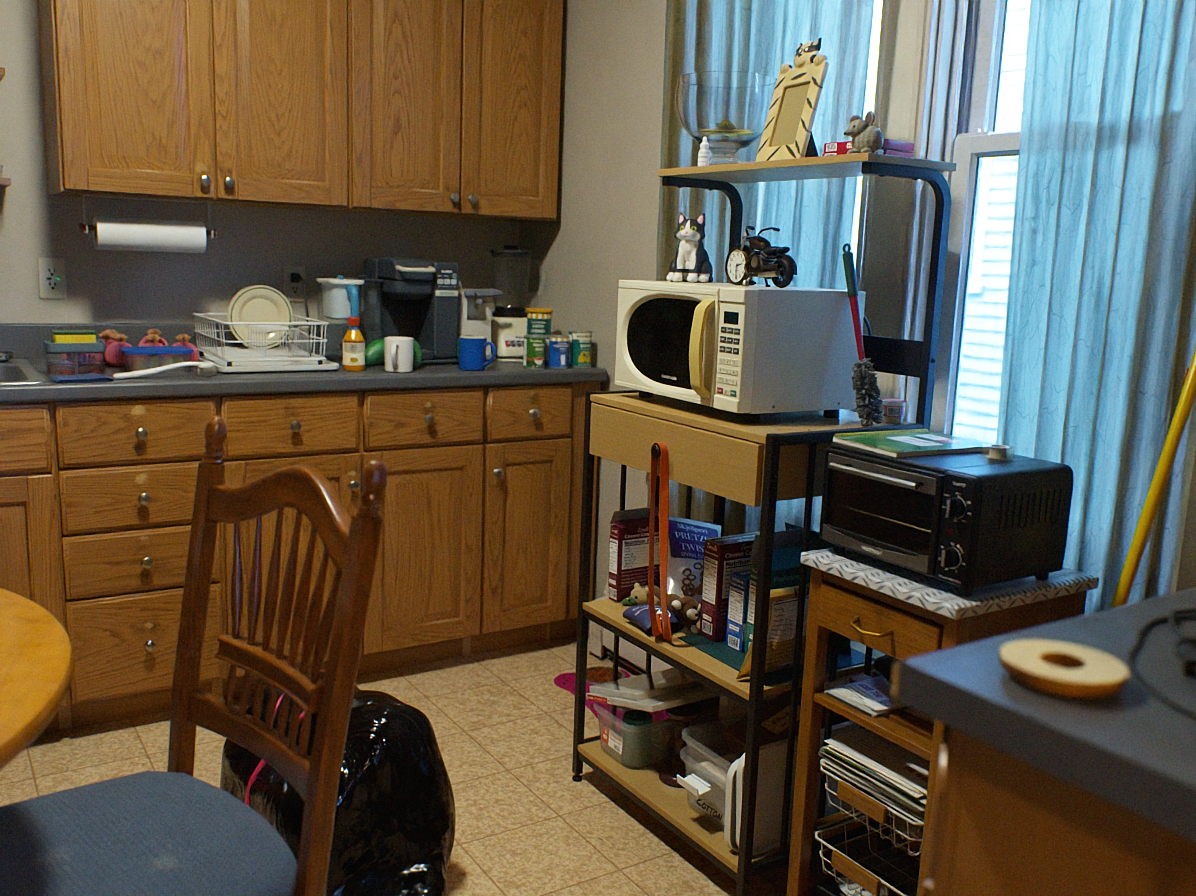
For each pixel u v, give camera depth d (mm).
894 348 2179
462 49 3241
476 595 3234
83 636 2644
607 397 2383
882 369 2210
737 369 2027
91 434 2575
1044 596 1771
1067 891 854
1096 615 1092
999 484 1683
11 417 2477
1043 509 1755
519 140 3384
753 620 2171
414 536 3089
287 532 2882
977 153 2233
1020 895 892
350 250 3475
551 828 2377
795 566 2156
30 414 2498
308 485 1454
